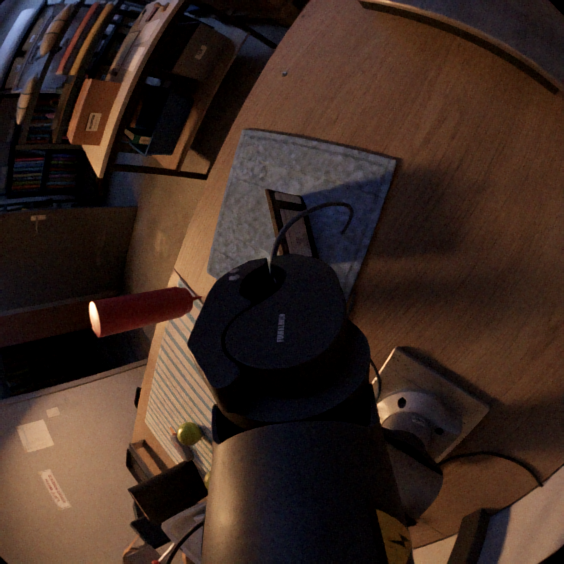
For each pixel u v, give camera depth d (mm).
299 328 101
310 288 126
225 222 442
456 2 125
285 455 65
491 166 214
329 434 71
